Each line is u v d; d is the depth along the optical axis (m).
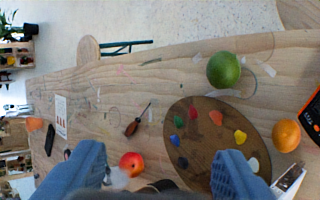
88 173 0.078
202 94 0.449
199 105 0.457
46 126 1.484
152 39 1.529
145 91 0.617
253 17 0.835
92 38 1.400
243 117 0.364
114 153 0.810
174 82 0.516
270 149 0.323
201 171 0.475
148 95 0.609
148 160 0.648
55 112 1.292
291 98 0.274
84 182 0.074
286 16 0.415
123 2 1.719
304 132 0.260
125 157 0.645
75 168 0.078
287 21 0.418
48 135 1.414
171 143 0.552
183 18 1.240
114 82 0.745
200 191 0.482
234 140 0.389
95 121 0.901
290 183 0.239
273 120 0.311
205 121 0.449
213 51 0.401
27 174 4.526
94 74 0.852
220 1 0.976
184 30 1.258
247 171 0.066
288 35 0.252
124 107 0.718
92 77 0.869
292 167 0.263
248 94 0.350
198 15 1.135
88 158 0.085
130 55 0.646
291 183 0.238
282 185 0.240
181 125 0.512
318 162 0.239
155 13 1.441
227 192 0.066
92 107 0.906
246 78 0.347
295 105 0.269
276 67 0.288
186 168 0.516
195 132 0.478
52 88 1.286
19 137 5.518
